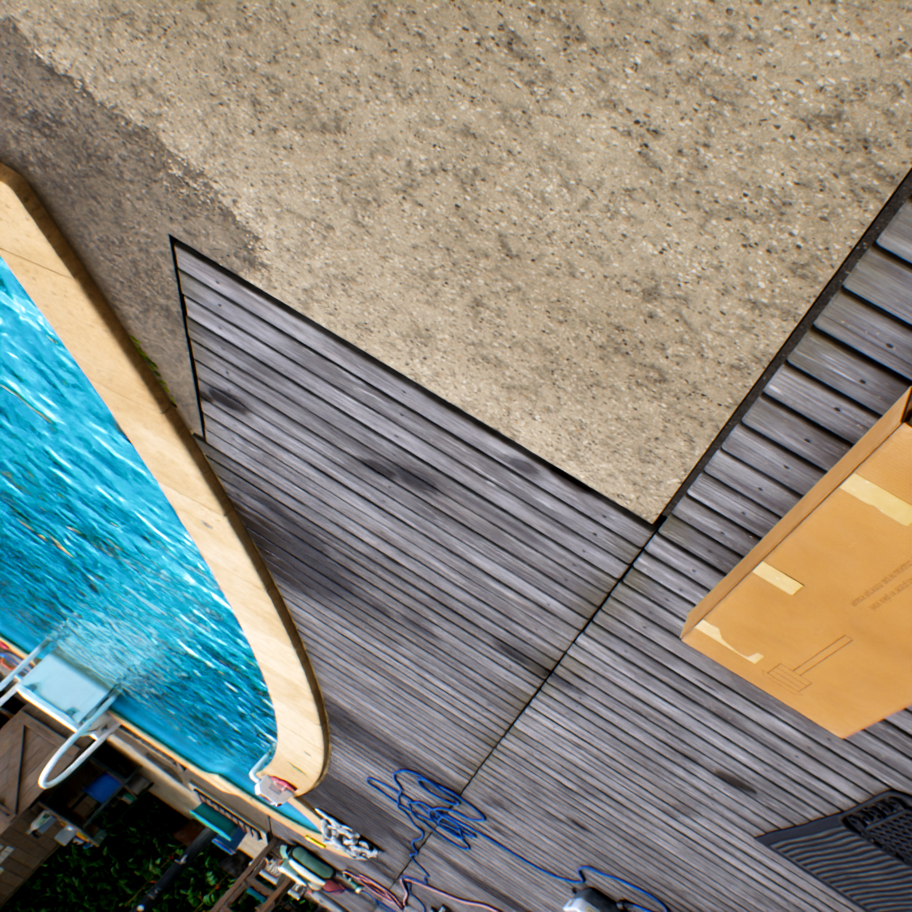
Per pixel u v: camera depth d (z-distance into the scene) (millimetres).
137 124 2290
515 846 5657
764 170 1524
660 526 2510
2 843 13137
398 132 1871
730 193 1588
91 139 2437
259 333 2713
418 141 1862
